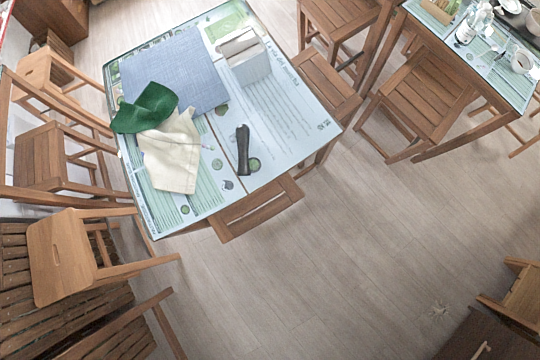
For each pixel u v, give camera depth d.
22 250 0.357
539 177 1.127
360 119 1.356
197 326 0.608
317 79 1.054
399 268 0.902
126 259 0.807
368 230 1.095
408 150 1.056
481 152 1.362
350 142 1.497
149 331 0.525
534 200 1.020
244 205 0.693
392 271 0.893
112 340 0.358
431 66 1.088
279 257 0.981
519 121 1.473
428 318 0.640
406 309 0.704
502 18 0.850
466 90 0.992
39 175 0.579
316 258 0.982
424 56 1.128
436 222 1.079
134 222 0.842
